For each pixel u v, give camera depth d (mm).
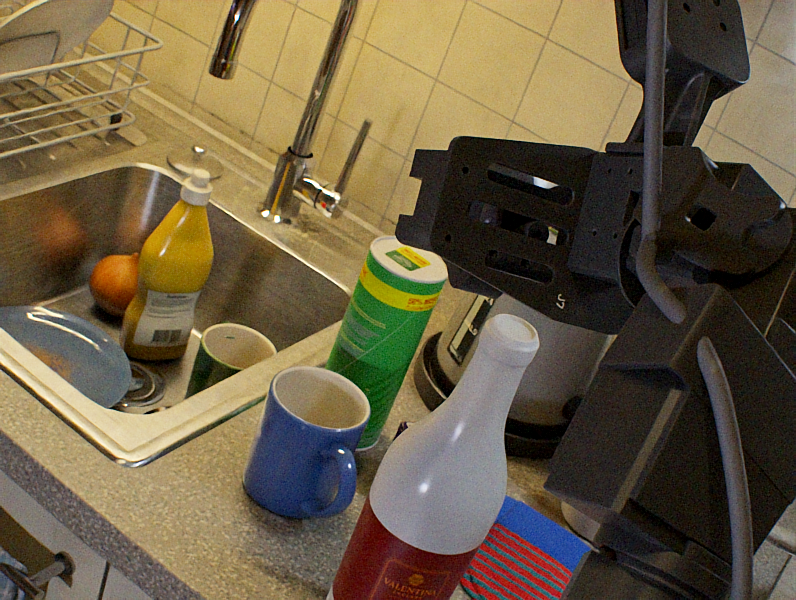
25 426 919
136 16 1503
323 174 1417
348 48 1351
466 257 425
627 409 330
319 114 1281
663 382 324
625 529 334
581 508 340
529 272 457
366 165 1382
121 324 1345
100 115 1375
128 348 1288
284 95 1415
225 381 1057
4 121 1340
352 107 1370
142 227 1387
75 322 1288
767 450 336
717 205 372
